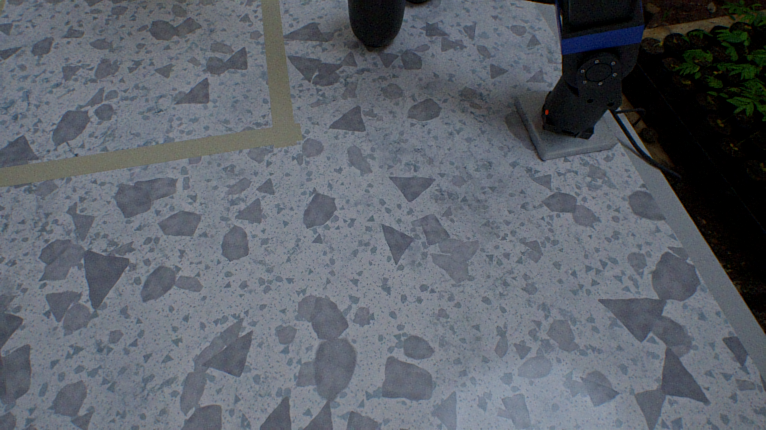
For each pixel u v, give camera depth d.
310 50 0.527
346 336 0.359
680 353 0.356
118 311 0.366
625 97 1.468
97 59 0.514
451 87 0.500
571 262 0.395
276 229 0.407
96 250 0.394
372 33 0.494
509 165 0.447
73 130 0.461
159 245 0.397
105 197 0.421
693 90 1.287
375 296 0.376
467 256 0.396
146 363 0.346
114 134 0.459
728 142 1.197
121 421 0.326
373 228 0.409
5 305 0.368
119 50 0.522
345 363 0.348
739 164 1.178
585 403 0.336
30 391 0.335
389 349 0.354
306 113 0.477
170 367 0.345
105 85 0.493
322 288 0.379
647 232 0.411
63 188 0.425
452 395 0.338
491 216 0.417
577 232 0.410
